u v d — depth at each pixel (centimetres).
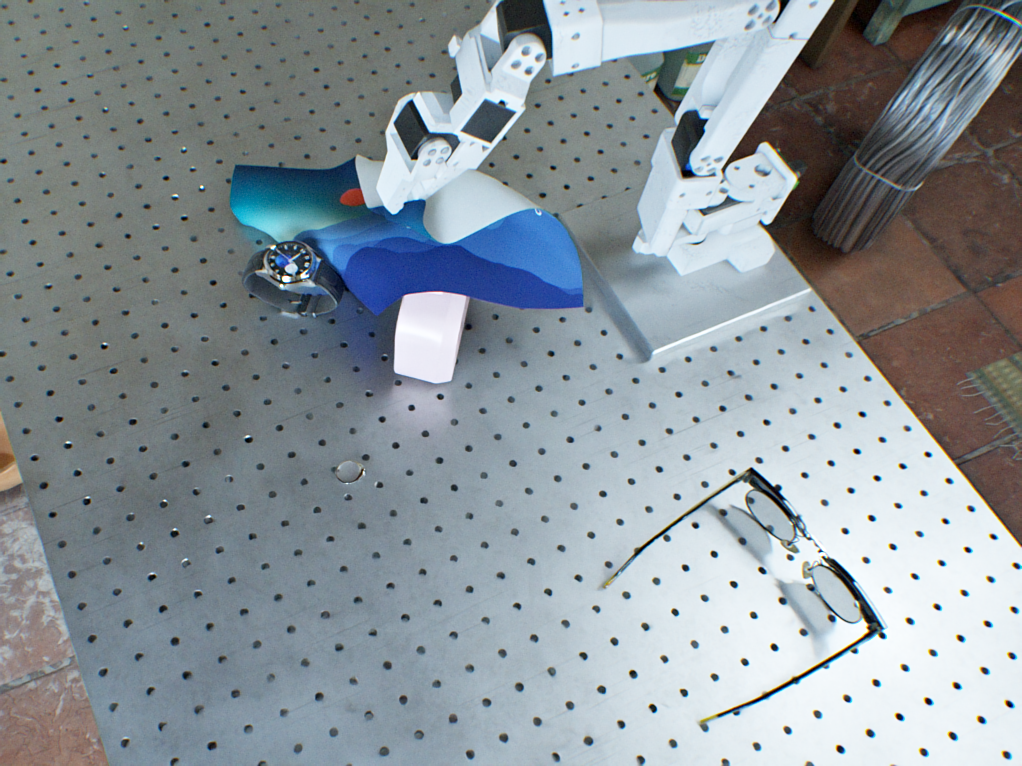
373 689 56.9
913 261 173.6
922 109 136.0
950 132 136.8
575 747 55.8
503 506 63.0
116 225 72.9
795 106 191.6
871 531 63.1
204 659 57.4
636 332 68.8
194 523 61.6
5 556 140.3
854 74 196.8
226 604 59.1
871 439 66.4
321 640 58.2
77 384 66.1
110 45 82.3
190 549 60.7
